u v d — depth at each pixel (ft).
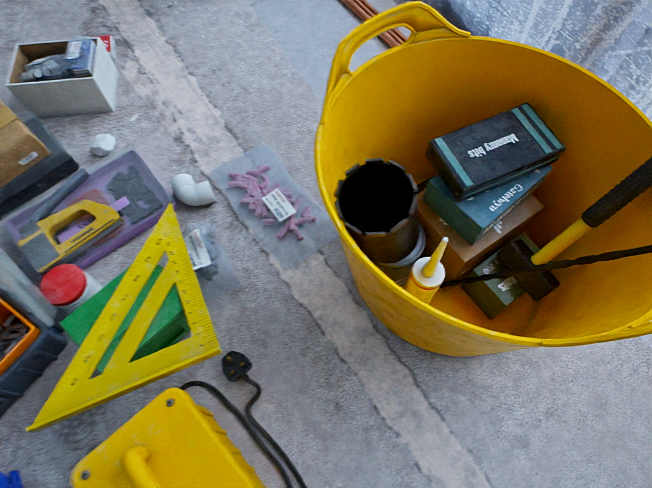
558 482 2.507
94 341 2.452
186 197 3.155
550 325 2.534
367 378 2.749
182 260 2.657
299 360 2.796
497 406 2.679
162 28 4.061
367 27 2.192
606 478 2.515
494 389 2.720
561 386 2.727
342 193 2.094
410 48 2.419
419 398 2.699
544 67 2.450
